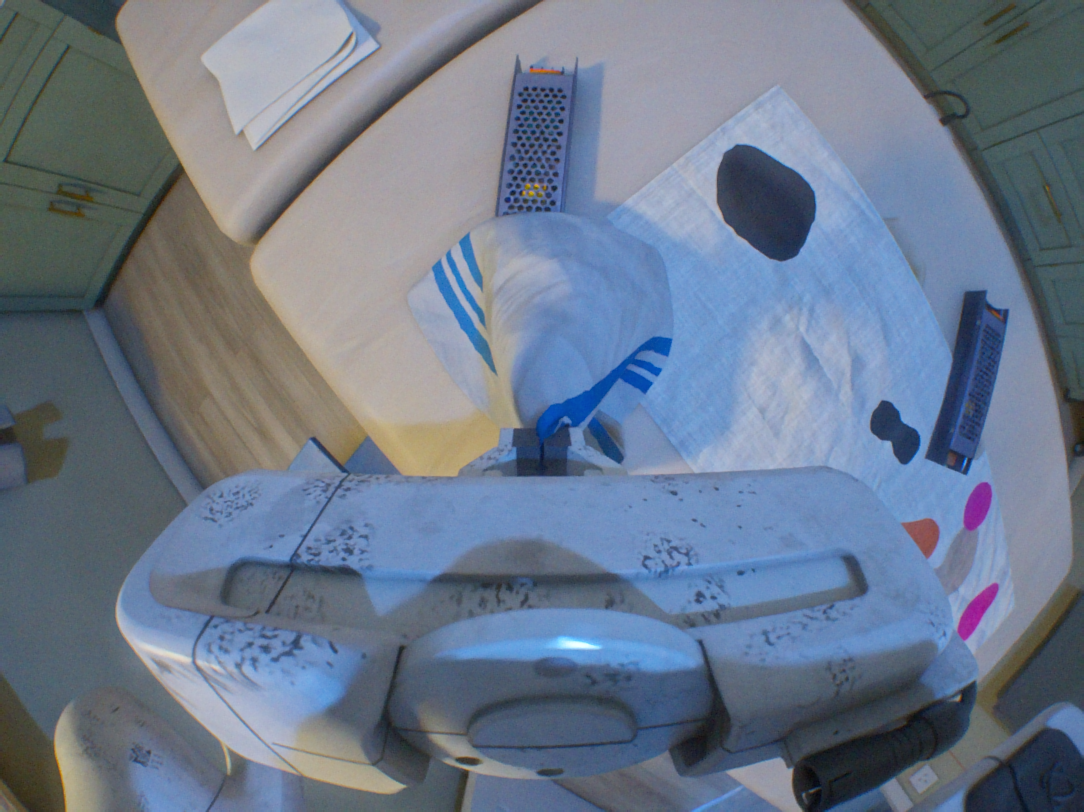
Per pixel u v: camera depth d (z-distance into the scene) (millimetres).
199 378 1060
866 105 296
